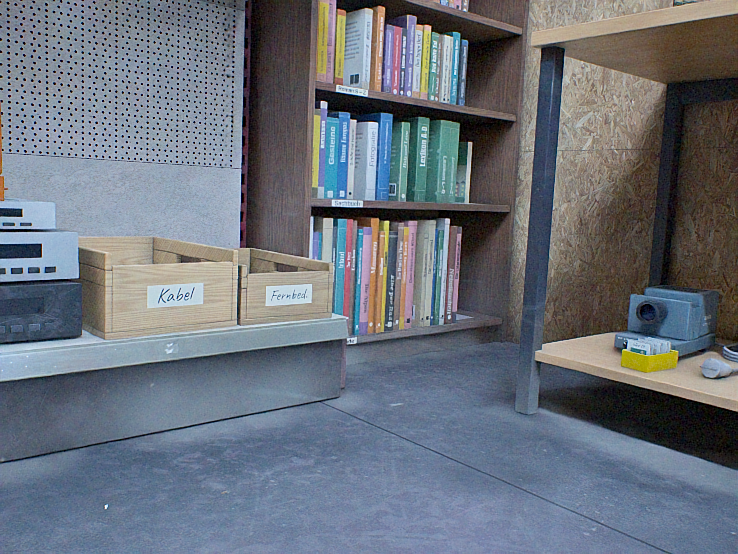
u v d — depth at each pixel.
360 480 1.112
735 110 1.689
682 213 1.799
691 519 1.027
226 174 1.800
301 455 1.206
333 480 1.107
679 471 1.212
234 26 1.807
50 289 1.150
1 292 1.104
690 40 1.304
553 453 1.271
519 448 1.289
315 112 1.701
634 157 1.893
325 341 1.503
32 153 1.497
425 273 2.002
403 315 1.964
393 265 1.910
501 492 1.091
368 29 1.778
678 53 1.418
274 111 1.760
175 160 1.706
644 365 1.330
